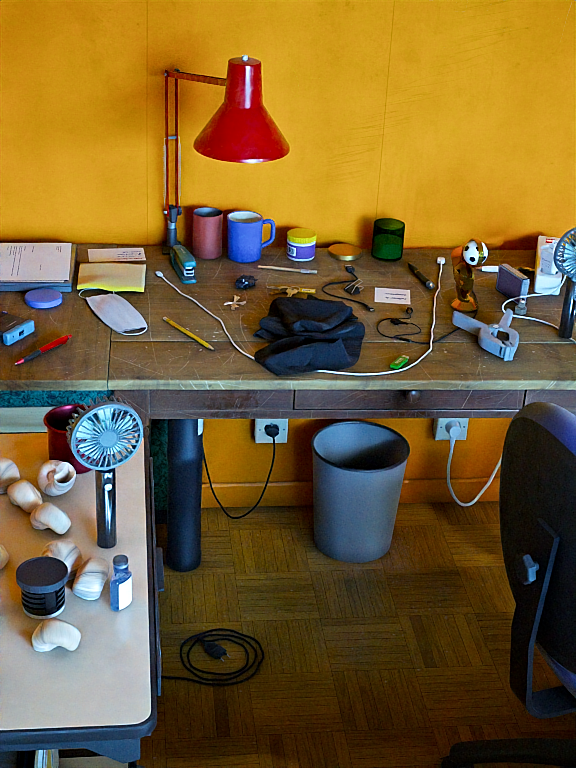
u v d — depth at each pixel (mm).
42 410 3016
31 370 2312
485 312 2645
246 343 2458
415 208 2942
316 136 2833
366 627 2855
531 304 2695
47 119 2745
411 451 3256
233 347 2439
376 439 3137
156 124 2778
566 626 1996
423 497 3318
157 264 2788
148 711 1479
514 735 2571
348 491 2961
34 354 2348
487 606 2946
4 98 2713
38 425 3027
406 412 2494
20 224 2849
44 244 2796
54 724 1453
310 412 2474
